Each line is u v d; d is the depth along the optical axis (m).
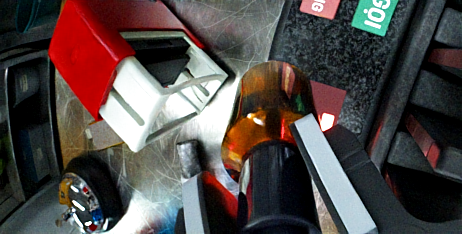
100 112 0.087
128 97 0.088
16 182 0.456
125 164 0.179
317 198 0.223
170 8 0.138
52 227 0.656
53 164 0.739
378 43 0.153
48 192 0.767
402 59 0.148
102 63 0.074
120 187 0.186
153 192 0.196
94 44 0.069
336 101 0.164
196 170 0.180
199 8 0.144
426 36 0.137
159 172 0.189
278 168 0.065
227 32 0.156
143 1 0.109
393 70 0.167
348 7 0.141
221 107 0.178
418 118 0.141
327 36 0.147
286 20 0.139
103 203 0.169
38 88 0.558
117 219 0.190
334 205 0.052
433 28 0.136
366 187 0.058
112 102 0.087
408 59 0.142
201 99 0.164
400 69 0.146
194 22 0.147
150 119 0.097
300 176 0.069
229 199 0.069
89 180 0.157
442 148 0.102
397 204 0.055
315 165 0.057
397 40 0.155
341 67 0.156
